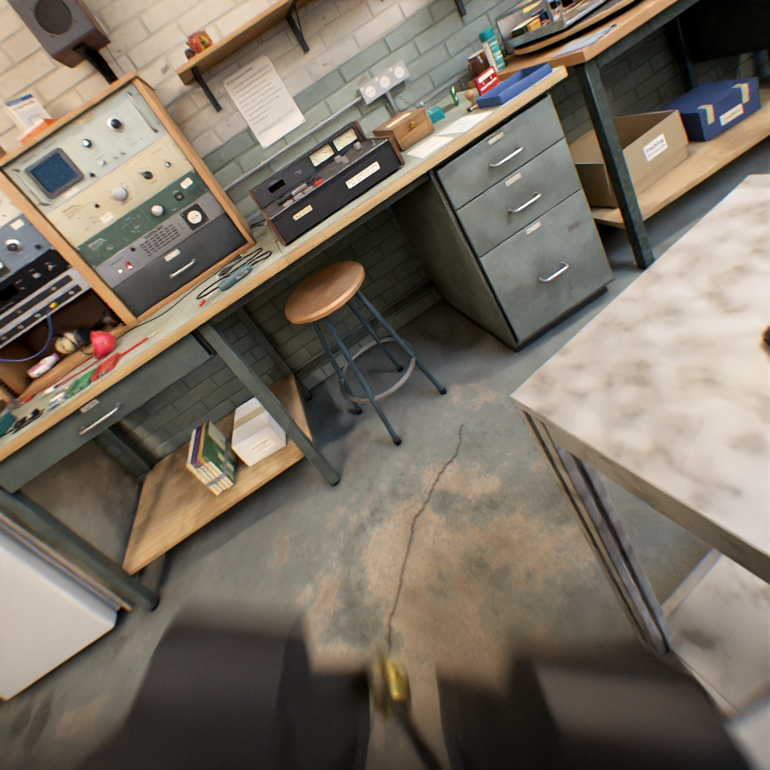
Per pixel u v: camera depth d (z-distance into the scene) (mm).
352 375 1923
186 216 1370
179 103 1543
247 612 1248
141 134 1275
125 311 1407
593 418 407
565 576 906
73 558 1416
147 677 54
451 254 1443
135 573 1452
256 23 1329
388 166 1178
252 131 1619
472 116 1230
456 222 1251
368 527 1257
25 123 1336
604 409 408
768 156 1600
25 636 1361
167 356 1178
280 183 1345
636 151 1486
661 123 1488
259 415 1546
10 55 1398
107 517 1653
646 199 1492
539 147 1216
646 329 454
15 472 1183
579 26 1276
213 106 1569
